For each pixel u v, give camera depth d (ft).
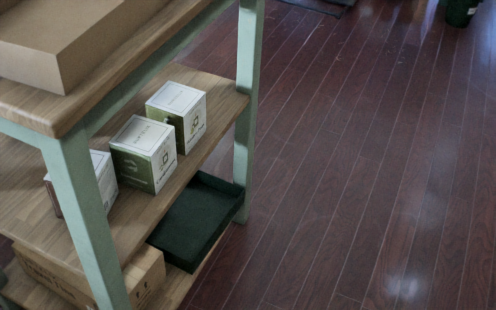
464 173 5.110
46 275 3.311
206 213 4.090
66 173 1.744
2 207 2.638
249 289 4.031
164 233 3.923
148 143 2.603
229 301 3.943
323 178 4.984
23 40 1.826
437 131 5.598
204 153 3.017
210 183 4.273
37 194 2.720
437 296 4.018
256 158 5.157
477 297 4.010
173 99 2.884
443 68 6.591
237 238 4.406
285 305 3.934
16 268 3.612
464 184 4.991
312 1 7.849
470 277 4.159
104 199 2.554
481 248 4.393
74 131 1.678
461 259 4.300
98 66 1.717
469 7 7.175
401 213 4.681
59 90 1.578
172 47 2.209
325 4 7.794
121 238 2.532
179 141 2.927
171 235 3.912
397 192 4.879
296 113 5.724
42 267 3.239
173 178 2.856
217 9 2.518
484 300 3.988
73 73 1.589
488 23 7.699
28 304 3.399
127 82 1.956
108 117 1.911
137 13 1.859
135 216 2.641
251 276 4.123
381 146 5.369
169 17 1.988
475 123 5.742
